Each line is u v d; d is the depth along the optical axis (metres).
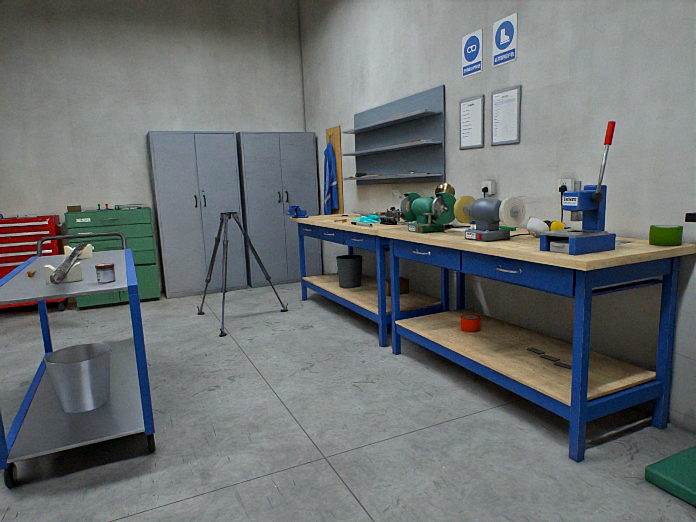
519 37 2.825
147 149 5.385
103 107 5.147
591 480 1.861
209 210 5.326
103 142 5.192
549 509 1.709
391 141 4.228
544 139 2.741
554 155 2.690
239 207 5.463
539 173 2.800
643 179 2.248
